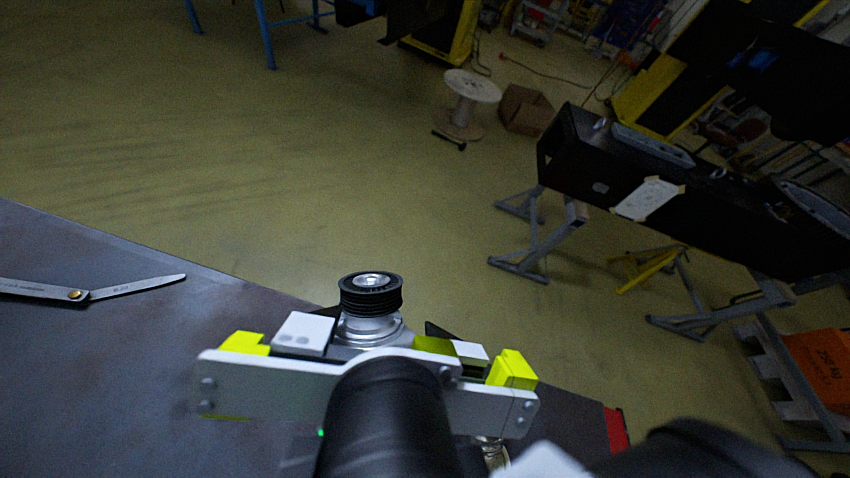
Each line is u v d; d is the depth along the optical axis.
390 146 2.044
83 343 0.250
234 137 1.653
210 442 0.234
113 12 2.088
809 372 1.519
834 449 1.271
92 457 0.212
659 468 0.054
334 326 0.152
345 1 1.677
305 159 1.710
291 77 2.237
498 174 2.228
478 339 1.304
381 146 2.013
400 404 0.090
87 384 0.235
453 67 3.428
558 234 1.276
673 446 0.058
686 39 2.688
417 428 0.084
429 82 2.946
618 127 1.180
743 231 1.148
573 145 1.033
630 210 1.202
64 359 0.240
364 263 1.380
